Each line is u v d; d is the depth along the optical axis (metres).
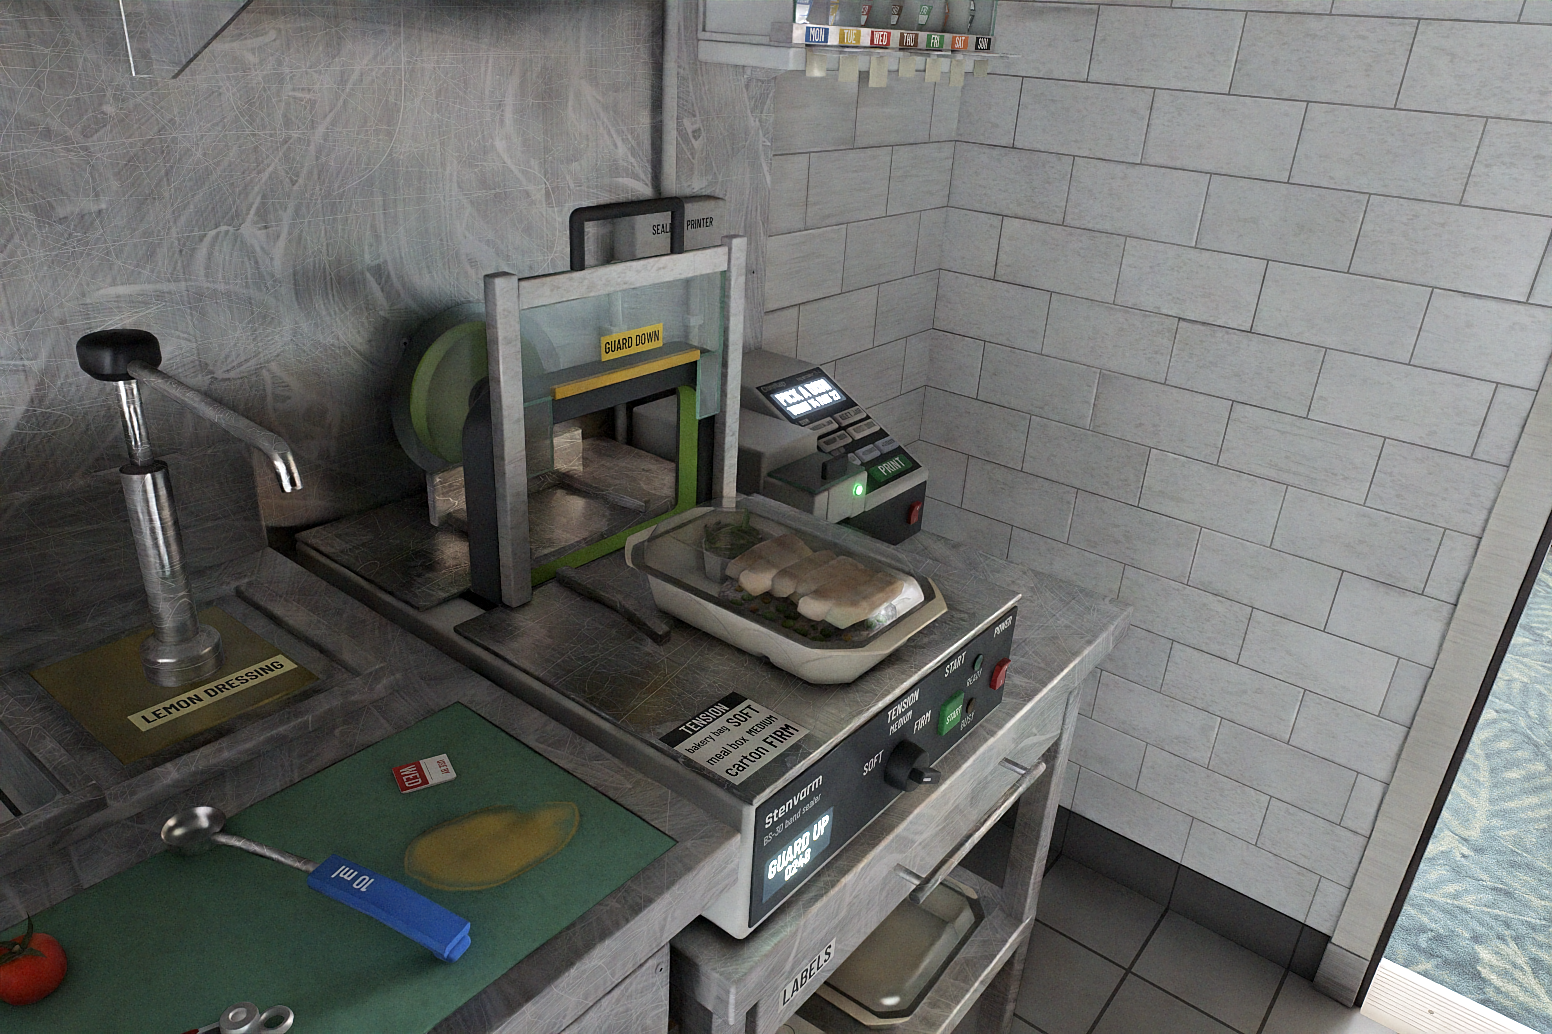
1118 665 1.769
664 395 1.306
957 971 1.297
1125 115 1.500
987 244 1.688
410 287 0.983
